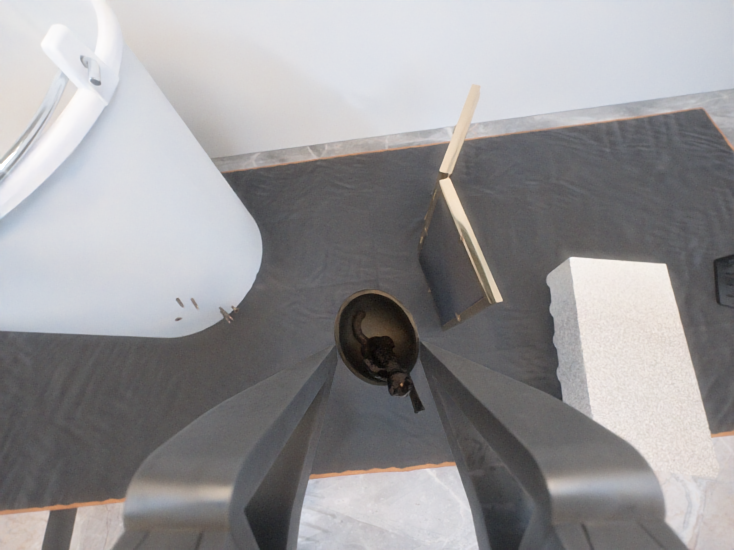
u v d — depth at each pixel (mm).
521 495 71
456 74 408
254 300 404
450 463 323
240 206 374
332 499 319
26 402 376
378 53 369
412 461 325
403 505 313
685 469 255
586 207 426
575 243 407
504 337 365
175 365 381
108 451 350
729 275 377
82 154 163
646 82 457
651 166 444
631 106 489
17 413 372
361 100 430
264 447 56
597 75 435
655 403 275
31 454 354
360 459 330
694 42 402
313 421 91
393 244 424
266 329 391
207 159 302
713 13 368
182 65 356
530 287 389
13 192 138
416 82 413
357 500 317
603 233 410
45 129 318
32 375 389
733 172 431
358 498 318
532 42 377
